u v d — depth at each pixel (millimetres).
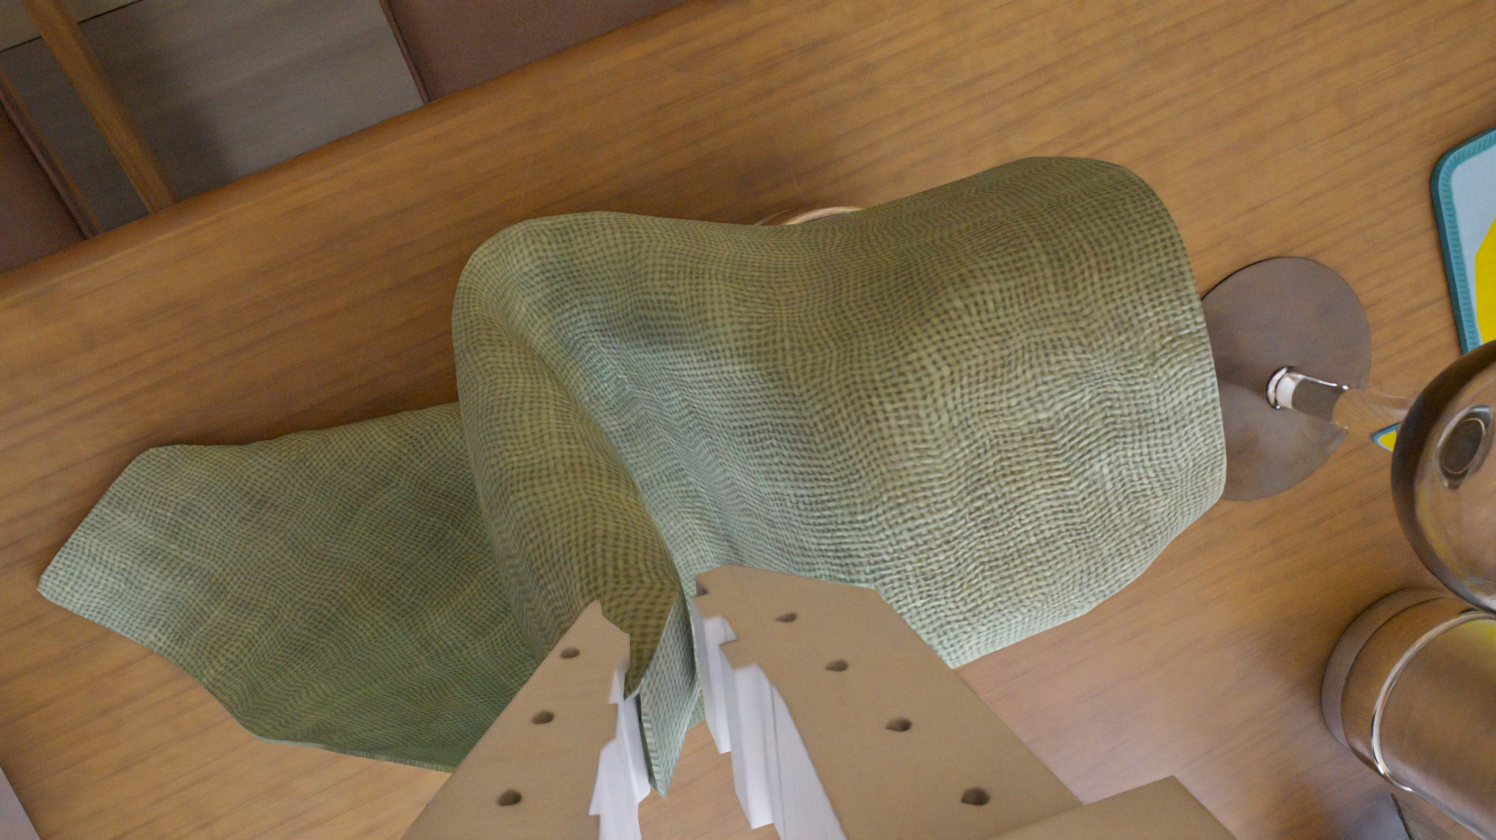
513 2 445
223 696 197
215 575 199
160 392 191
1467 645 261
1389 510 279
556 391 132
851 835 72
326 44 822
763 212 213
